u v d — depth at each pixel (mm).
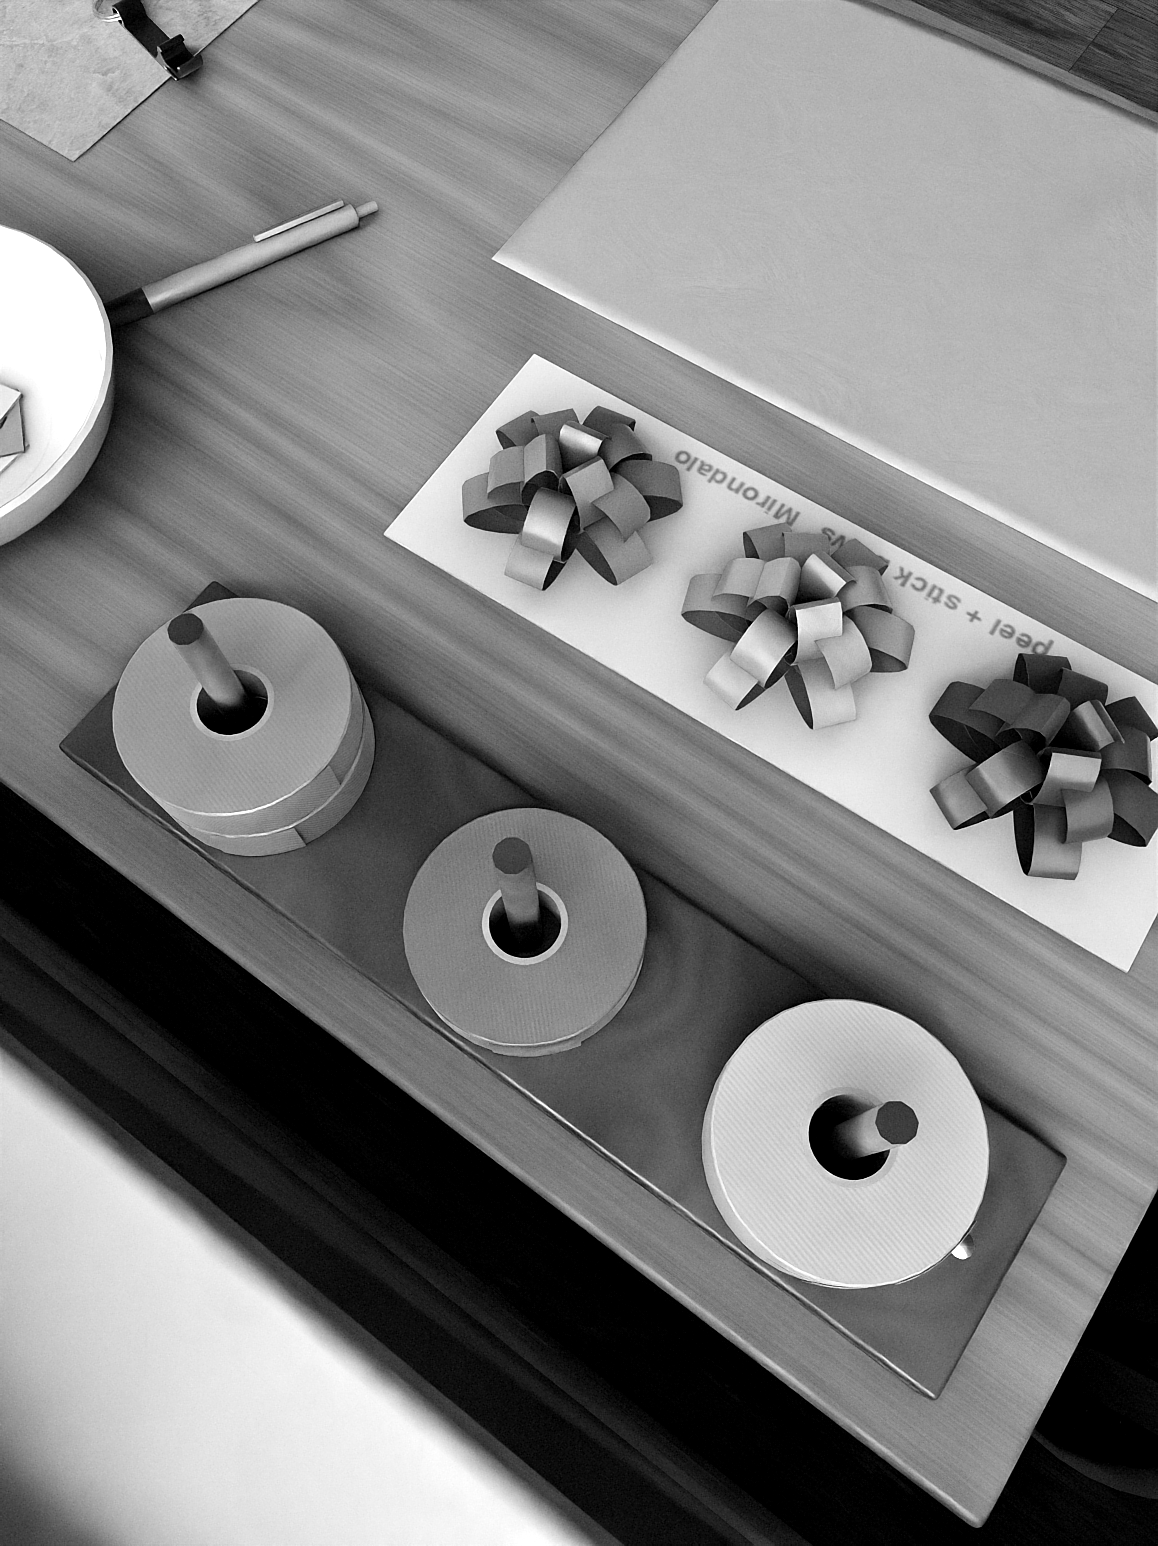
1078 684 386
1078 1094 370
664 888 381
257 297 489
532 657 427
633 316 482
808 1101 320
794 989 369
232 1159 792
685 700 419
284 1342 284
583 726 417
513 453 421
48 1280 290
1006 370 470
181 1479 274
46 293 462
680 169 510
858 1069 323
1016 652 424
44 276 456
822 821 403
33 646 432
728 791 408
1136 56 1587
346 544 445
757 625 395
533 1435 644
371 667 427
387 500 452
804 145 514
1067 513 446
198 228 502
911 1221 309
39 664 429
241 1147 877
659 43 538
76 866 1203
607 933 357
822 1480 995
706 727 416
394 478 456
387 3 550
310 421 466
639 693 422
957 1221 309
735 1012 367
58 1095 309
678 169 510
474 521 437
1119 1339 853
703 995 369
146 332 483
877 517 446
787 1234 308
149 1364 283
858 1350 345
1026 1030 377
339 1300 608
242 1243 298
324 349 478
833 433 460
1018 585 435
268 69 536
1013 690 386
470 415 466
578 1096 358
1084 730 375
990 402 464
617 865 364
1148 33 1602
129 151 519
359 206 497
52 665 429
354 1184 1038
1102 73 1576
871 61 532
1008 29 1608
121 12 537
